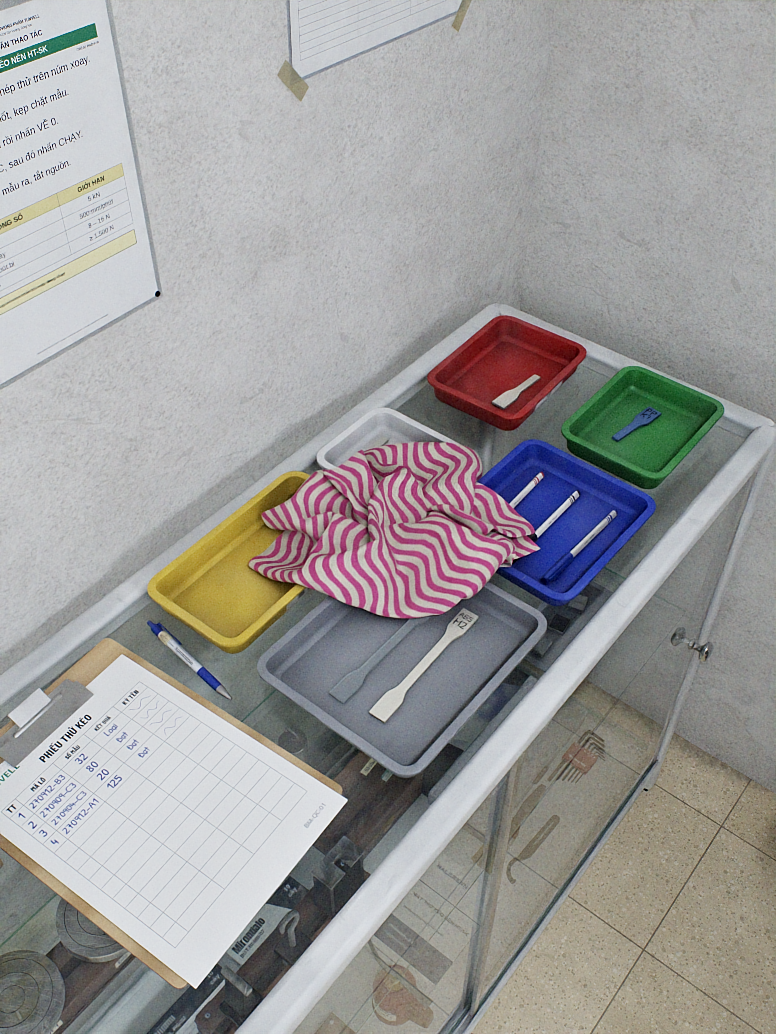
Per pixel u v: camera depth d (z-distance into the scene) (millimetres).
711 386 1562
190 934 878
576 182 1511
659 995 1733
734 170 1347
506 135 1433
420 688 1058
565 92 1440
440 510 1179
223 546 1187
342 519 1158
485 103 1355
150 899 899
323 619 1105
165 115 945
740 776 2027
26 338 934
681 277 1488
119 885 908
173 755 1000
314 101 1094
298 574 1109
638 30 1324
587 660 1085
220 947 870
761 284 1414
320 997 862
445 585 1109
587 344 1479
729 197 1373
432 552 1136
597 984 1745
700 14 1263
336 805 964
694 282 1479
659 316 1551
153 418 1122
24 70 812
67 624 1114
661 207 1446
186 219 1026
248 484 1324
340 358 1359
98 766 991
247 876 914
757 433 1344
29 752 1000
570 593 1116
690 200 1411
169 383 1116
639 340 1599
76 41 837
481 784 980
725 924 1819
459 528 1126
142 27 882
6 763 993
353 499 1183
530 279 1670
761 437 1338
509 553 1135
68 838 938
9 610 1081
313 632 1099
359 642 1100
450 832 952
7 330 914
